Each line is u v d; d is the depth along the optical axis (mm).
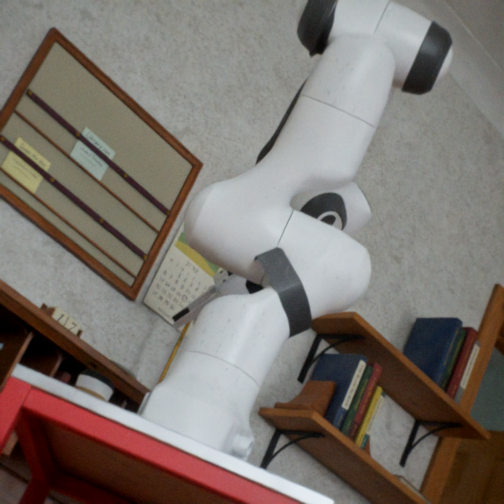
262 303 1556
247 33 3268
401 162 3657
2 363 2537
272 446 3246
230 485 1322
